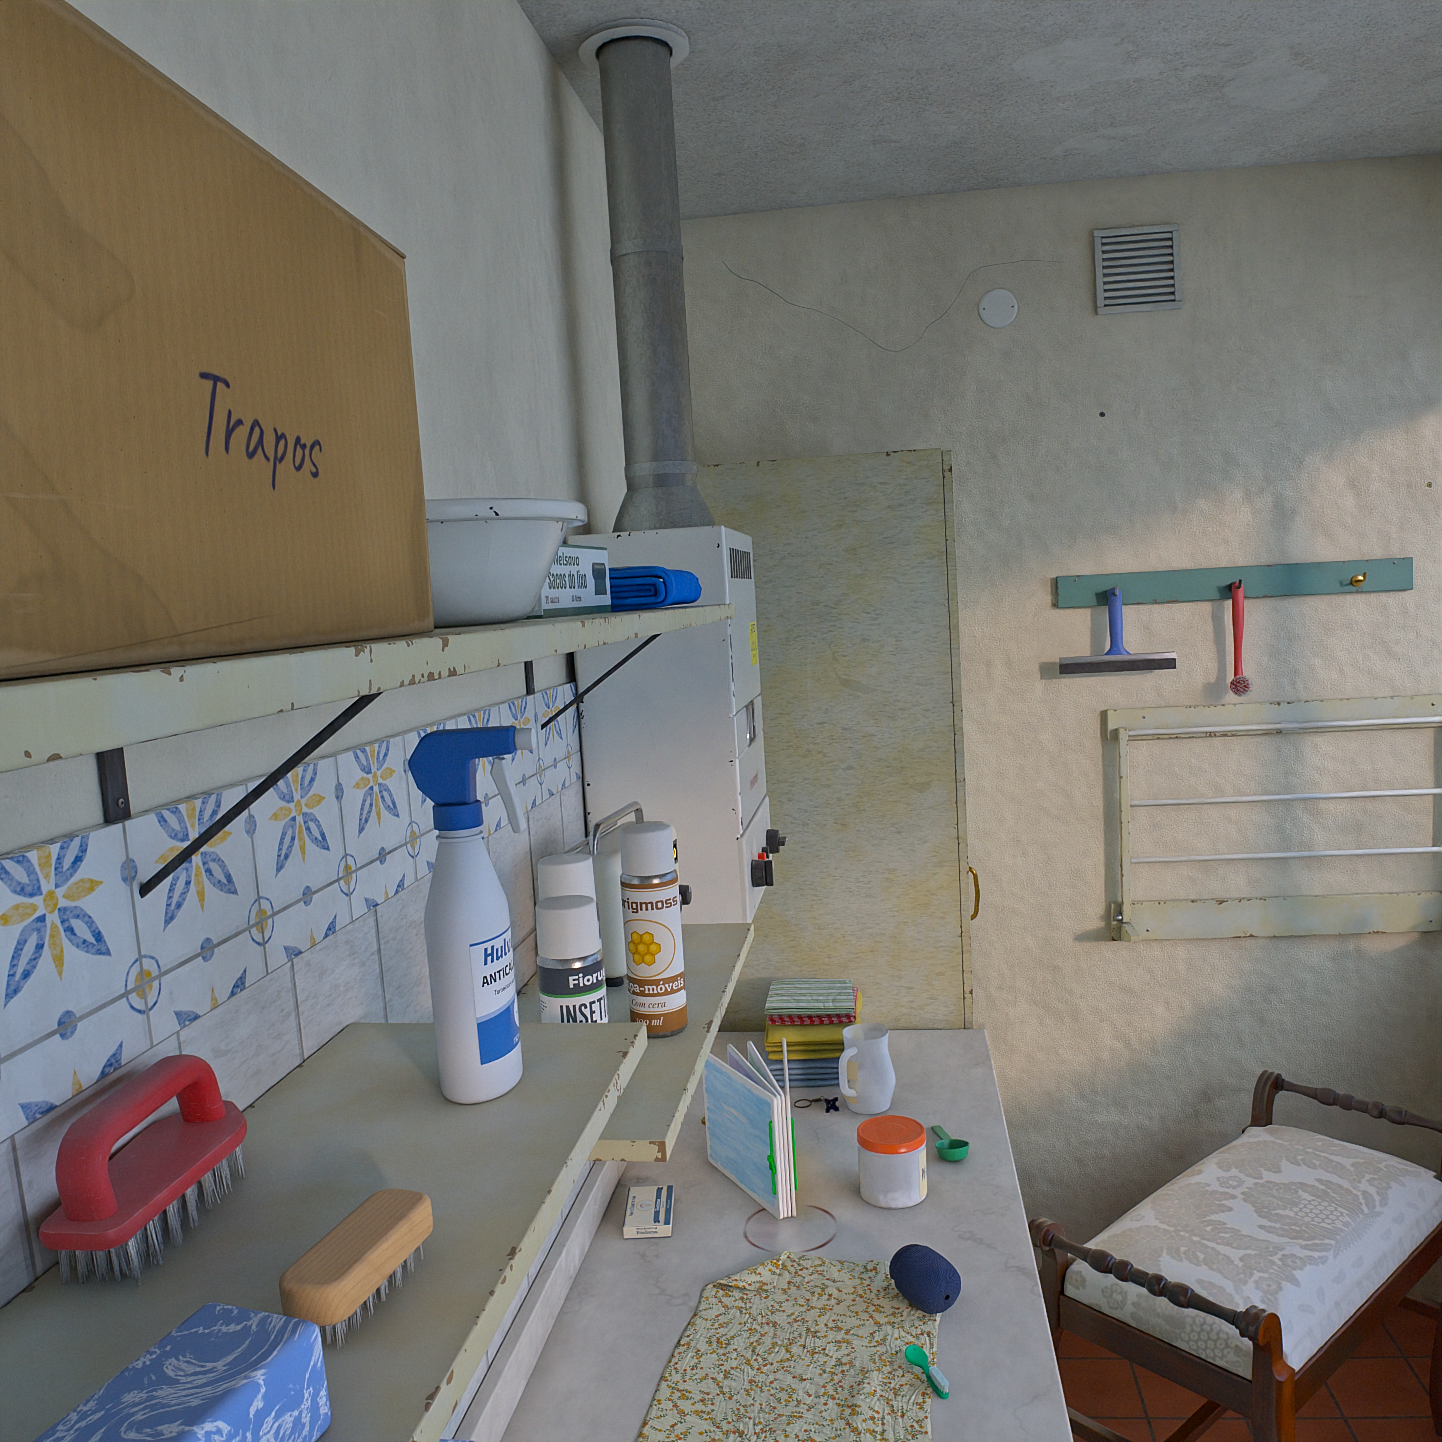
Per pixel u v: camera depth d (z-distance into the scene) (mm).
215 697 355
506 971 806
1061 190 2503
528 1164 700
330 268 512
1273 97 2071
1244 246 2463
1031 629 2621
